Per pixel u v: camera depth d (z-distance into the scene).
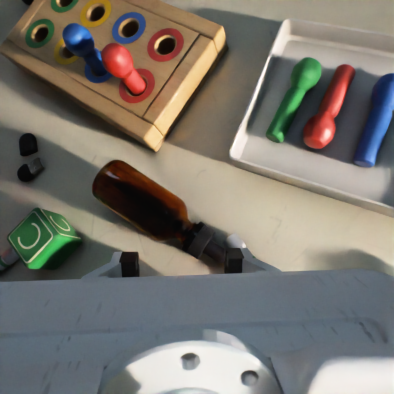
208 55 0.289
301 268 0.251
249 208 0.272
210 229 0.259
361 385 0.095
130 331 0.126
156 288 0.149
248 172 0.279
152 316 0.131
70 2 0.355
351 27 0.286
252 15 0.314
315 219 0.257
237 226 0.271
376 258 0.240
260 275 0.159
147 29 0.304
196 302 0.139
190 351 0.098
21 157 0.345
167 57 0.290
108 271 0.182
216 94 0.304
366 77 0.270
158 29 0.301
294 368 0.101
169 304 0.138
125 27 0.317
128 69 0.258
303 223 0.258
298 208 0.262
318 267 0.248
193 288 0.149
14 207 0.332
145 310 0.134
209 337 0.100
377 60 0.271
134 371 0.099
